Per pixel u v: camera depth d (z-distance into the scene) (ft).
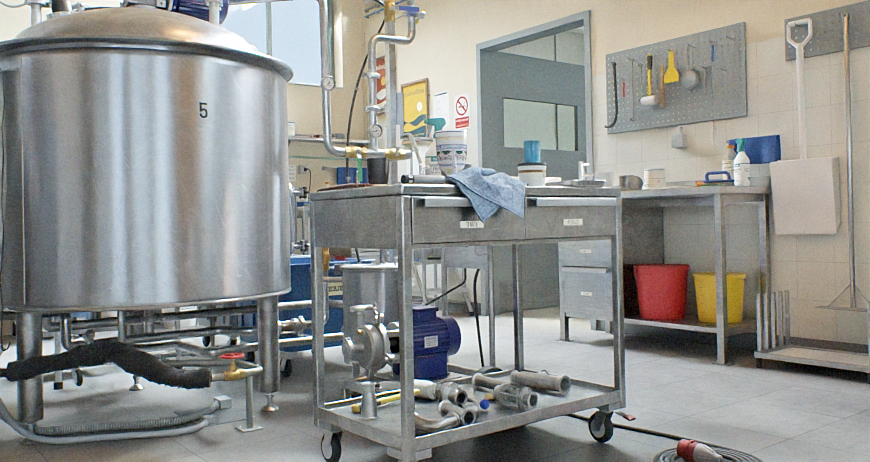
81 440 8.933
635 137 16.205
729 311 13.492
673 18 15.436
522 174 7.863
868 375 11.150
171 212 8.775
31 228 8.631
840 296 12.880
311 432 9.190
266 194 9.784
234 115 9.314
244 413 10.136
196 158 8.945
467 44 20.566
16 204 8.721
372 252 22.395
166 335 10.501
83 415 10.260
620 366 8.393
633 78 16.152
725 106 14.465
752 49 14.095
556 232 7.831
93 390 11.837
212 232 9.052
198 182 8.953
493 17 19.730
